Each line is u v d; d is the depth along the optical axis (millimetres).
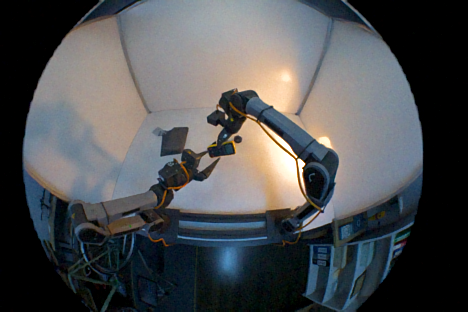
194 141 796
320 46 408
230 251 1092
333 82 474
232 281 891
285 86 777
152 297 374
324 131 668
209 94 886
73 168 278
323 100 624
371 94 214
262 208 574
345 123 461
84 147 354
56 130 148
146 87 767
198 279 895
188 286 829
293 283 790
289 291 729
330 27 221
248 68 690
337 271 479
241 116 364
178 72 704
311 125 816
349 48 205
